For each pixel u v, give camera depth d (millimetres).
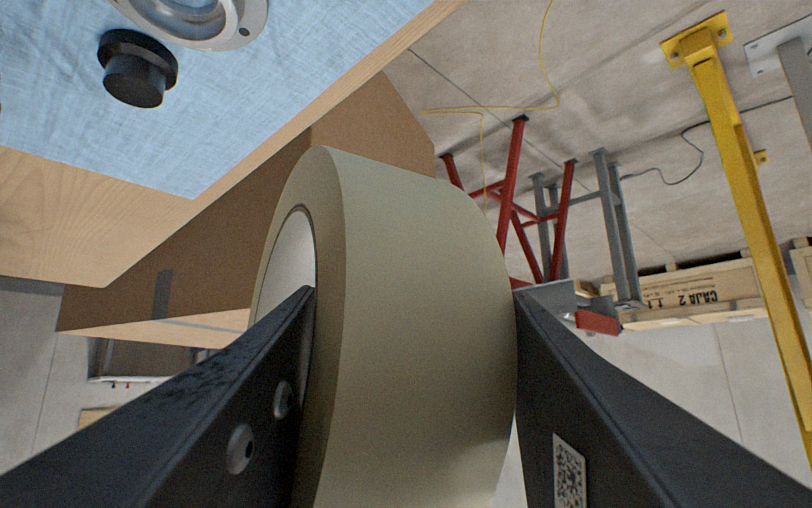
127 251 675
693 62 1374
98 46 278
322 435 68
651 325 4222
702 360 4185
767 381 3815
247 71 303
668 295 3884
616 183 2129
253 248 994
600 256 3696
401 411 71
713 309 3609
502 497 5376
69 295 1256
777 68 1533
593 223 2948
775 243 1554
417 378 73
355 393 67
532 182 2343
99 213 534
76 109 338
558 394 63
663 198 2578
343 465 67
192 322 1115
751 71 1534
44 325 3961
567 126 1847
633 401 52
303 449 76
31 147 388
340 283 73
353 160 96
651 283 4004
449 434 76
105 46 263
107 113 344
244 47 282
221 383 55
